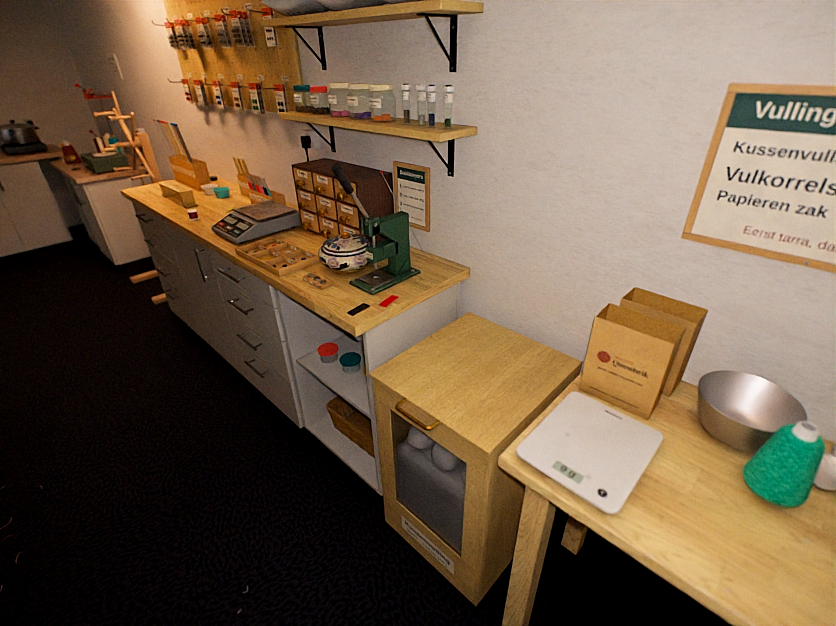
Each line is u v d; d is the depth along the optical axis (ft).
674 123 3.074
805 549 2.455
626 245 3.641
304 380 6.069
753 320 3.201
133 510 5.655
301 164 5.736
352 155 5.687
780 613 2.180
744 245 3.026
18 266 12.417
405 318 4.531
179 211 6.963
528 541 3.475
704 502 2.719
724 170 2.957
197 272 7.054
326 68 5.382
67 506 5.721
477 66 3.963
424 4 3.469
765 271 3.034
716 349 3.458
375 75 4.871
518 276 4.553
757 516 2.632
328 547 5.188
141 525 5.471
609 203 3.606
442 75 4.259
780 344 3.139
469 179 4.514
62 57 13.089
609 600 4.639
